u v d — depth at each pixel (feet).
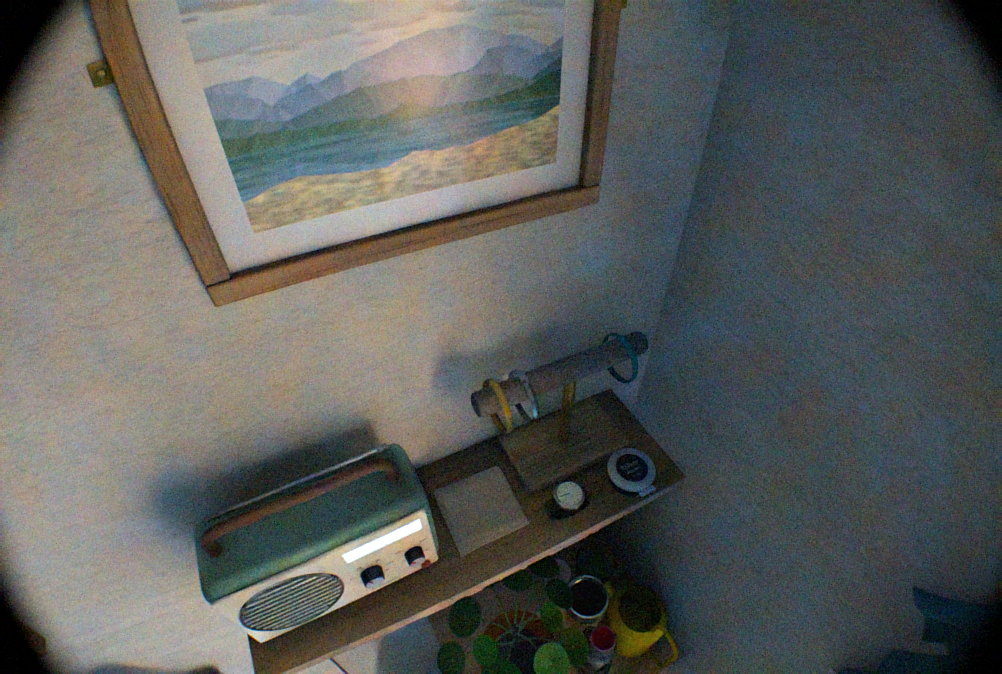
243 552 1.515
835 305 1.559
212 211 1.180
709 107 1.735
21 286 1.063
